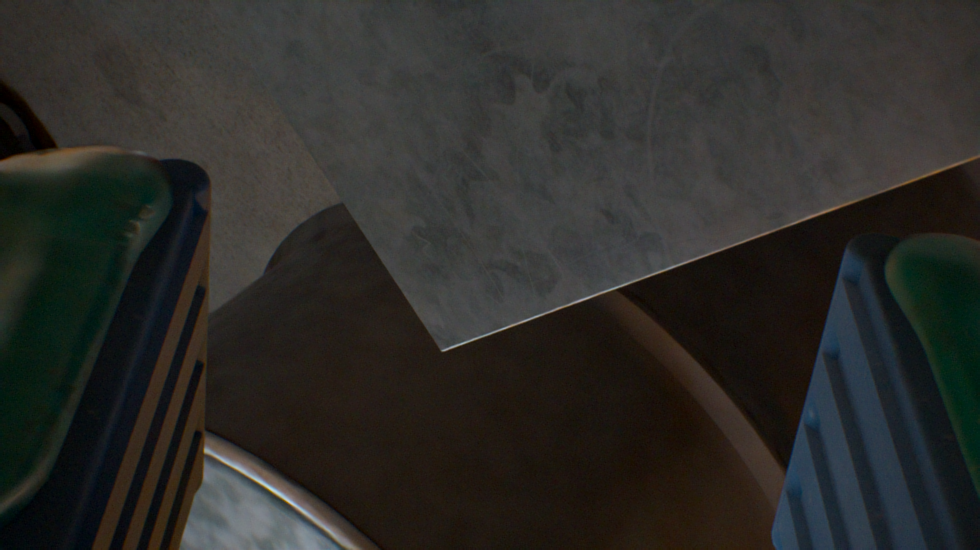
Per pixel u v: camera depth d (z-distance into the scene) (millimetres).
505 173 379
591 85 349
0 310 91
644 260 366
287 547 932
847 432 104
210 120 2063
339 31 388
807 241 1067
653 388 969
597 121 353
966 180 1151
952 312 100
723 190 341
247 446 899
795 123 321
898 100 305
